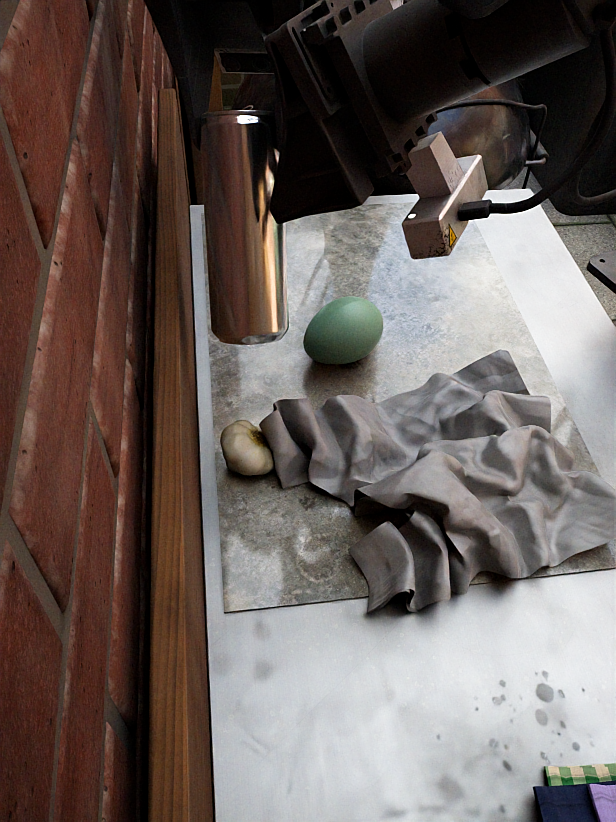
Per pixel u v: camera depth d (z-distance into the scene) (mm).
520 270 772
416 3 363
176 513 391
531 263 781
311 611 505
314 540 540
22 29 251
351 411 568
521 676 478
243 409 625
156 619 350
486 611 508
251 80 1090
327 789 429
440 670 479
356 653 485
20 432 219
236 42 503
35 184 251
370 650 487
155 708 322
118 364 406
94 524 312
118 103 526
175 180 616
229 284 496
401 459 585
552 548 536
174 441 425
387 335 694
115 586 350
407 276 756
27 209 248
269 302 502
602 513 534
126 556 378
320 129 385
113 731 307
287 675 474
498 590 519
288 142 415
